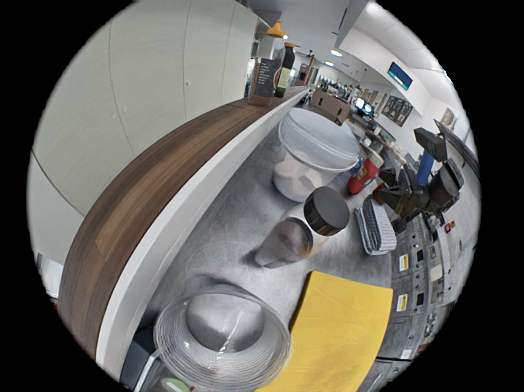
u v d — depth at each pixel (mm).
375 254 265
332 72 4111
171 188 124
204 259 230
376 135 1564
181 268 206
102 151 404
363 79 2795
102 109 269
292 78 5338
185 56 540
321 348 123
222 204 304
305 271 247
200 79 860
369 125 1449
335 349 115
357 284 214
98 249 63
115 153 515
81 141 219
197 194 143
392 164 1248
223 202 305
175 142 169
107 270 58
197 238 236
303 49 2875
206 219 245
